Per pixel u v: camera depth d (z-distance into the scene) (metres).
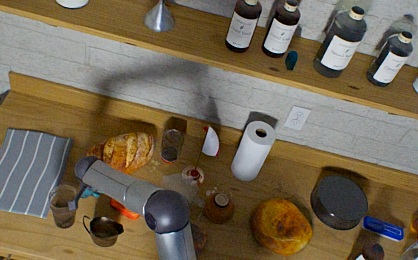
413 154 1.750
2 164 1.579
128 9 1.341
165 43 1.276
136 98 1.757
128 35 1.266
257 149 1.596
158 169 1.702
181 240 0.982
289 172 1.819
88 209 1.541
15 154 1.616
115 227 1.434
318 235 1.657
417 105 1.324
